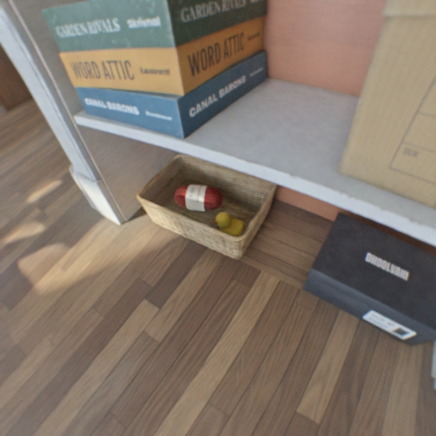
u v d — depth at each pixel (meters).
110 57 0.344
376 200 0.270
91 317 0.619
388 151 0.242
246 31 0.400
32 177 1.078
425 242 0.584
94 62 0.369
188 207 0.781
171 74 0.316
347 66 0.419
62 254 0.763
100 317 0.618
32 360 0.548
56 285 0.690
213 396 0.480
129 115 0.419
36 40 0.384
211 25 0.310
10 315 0.633
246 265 0.679
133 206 0.827
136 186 0.801
